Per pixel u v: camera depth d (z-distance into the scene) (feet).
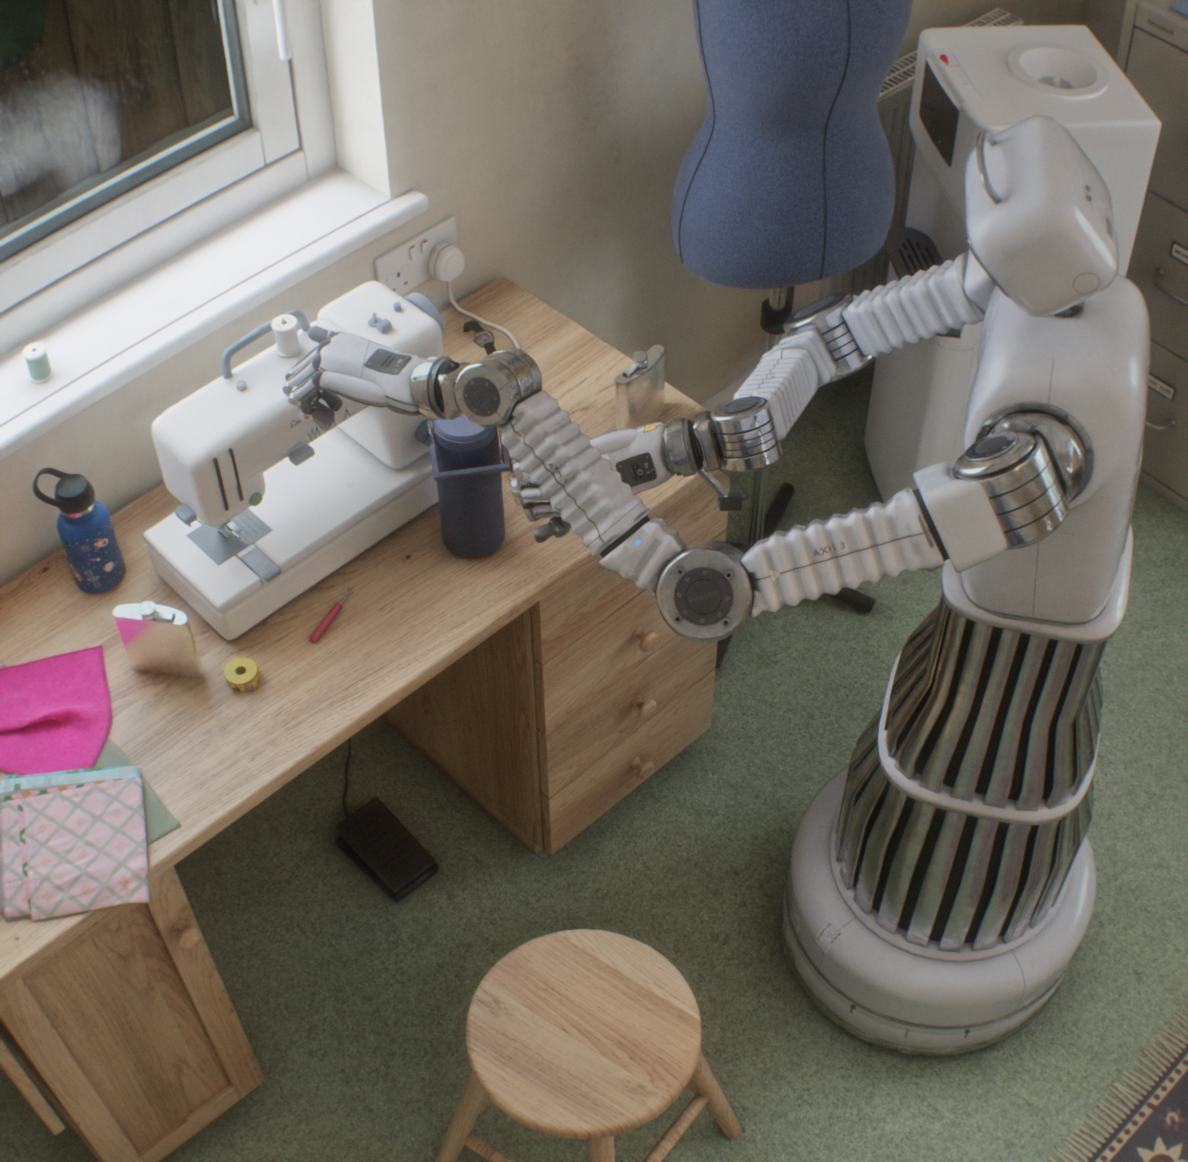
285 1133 7.904
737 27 6.882
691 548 5.416
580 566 7.101
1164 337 9.927
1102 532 5.654
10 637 6.793
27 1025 6.149
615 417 7.439
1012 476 5.119
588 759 8.385
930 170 8.699
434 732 8.974
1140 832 9.031
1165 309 9.792
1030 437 5.205
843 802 7.742
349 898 8.800
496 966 6.920
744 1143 7.889
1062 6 11.002
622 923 8.710
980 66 8.304
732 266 7.869
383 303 6.717
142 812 6.190
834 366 6.621
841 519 5.315
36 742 6.430
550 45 7.638
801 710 9.605
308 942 8.621
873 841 7.372
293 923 8.695
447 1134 7.408
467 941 8.637
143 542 7.138
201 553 6.734
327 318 6.688
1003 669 6.393
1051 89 8.137
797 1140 7.895
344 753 9.411
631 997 6.833
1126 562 6.308
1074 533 5.676
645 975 6.895
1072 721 6.590
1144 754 9.377
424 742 9.179
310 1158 7.819
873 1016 7.928
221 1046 7.364
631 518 5.415
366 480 6.996
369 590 6.959
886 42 7.054
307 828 9.084
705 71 7.315
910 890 7.498
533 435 5.403
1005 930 7.607
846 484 10.766
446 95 7.351
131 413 7.090
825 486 10.754
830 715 9.581
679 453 6.011
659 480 6.104
